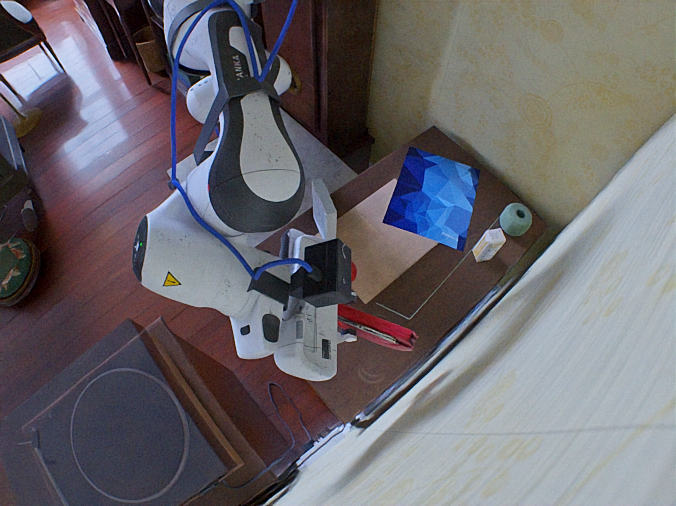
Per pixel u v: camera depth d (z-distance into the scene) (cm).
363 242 92.1
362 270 89.0
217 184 32.9
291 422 141.2
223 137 33.8
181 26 37.3
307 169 112.8
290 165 35.3
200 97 75.2
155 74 228.2
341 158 135.4
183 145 199.0
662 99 54.0
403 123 127.3
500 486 10.8
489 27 75.5
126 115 211.7
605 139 69.0
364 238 92.5
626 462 6.6
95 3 200.9
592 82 63.5
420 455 23.4
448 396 35.5
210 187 34.1
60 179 191.9
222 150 33.0
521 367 22.3
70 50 252.5
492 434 16.2
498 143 98.2
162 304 160.8
